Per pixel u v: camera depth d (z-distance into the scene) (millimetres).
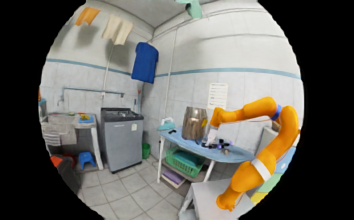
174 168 777
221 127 827
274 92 474
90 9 448
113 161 883
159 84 1507
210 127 558
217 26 833
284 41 266
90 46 898
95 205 272
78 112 894
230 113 453
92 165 814
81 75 902
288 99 356
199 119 714
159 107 1477
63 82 675
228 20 716
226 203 209
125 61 1463
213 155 519
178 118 1207
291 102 327
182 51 1215
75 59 763
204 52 984
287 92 363
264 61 525
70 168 365
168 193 760
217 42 861
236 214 122
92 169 746
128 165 1064
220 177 738
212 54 915
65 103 739
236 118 461
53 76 502
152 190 777
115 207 384
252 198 195
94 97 1127
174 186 777
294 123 91
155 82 1585
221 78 847
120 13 1059
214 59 901
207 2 853
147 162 1336
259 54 551
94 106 1140
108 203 395
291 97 326
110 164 845
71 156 659
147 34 1691
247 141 630
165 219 383
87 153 852
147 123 1698
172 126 1095
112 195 528
